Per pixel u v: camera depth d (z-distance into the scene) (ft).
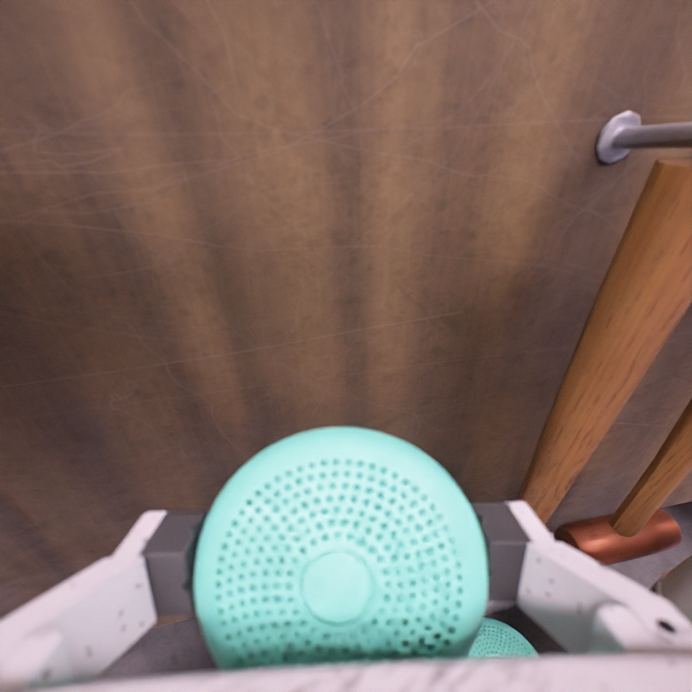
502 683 0.166
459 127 0.459
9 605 0.808
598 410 0.570
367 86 0.415
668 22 0.449
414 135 0.453
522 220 0.550
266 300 0.535
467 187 0.504
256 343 0.572
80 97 0.371
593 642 0.232
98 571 0.256
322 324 0.578
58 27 0.344
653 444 1.026
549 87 0.456
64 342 0.506
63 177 0.403
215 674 0.172
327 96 0.412
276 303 0.541
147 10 0.349
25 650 0.205
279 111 0.410
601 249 0.611
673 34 0.457
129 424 0.607
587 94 0.471
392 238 0.523
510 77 0.441
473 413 0.781
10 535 0.691
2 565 0.732
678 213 0.404
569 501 1.117
